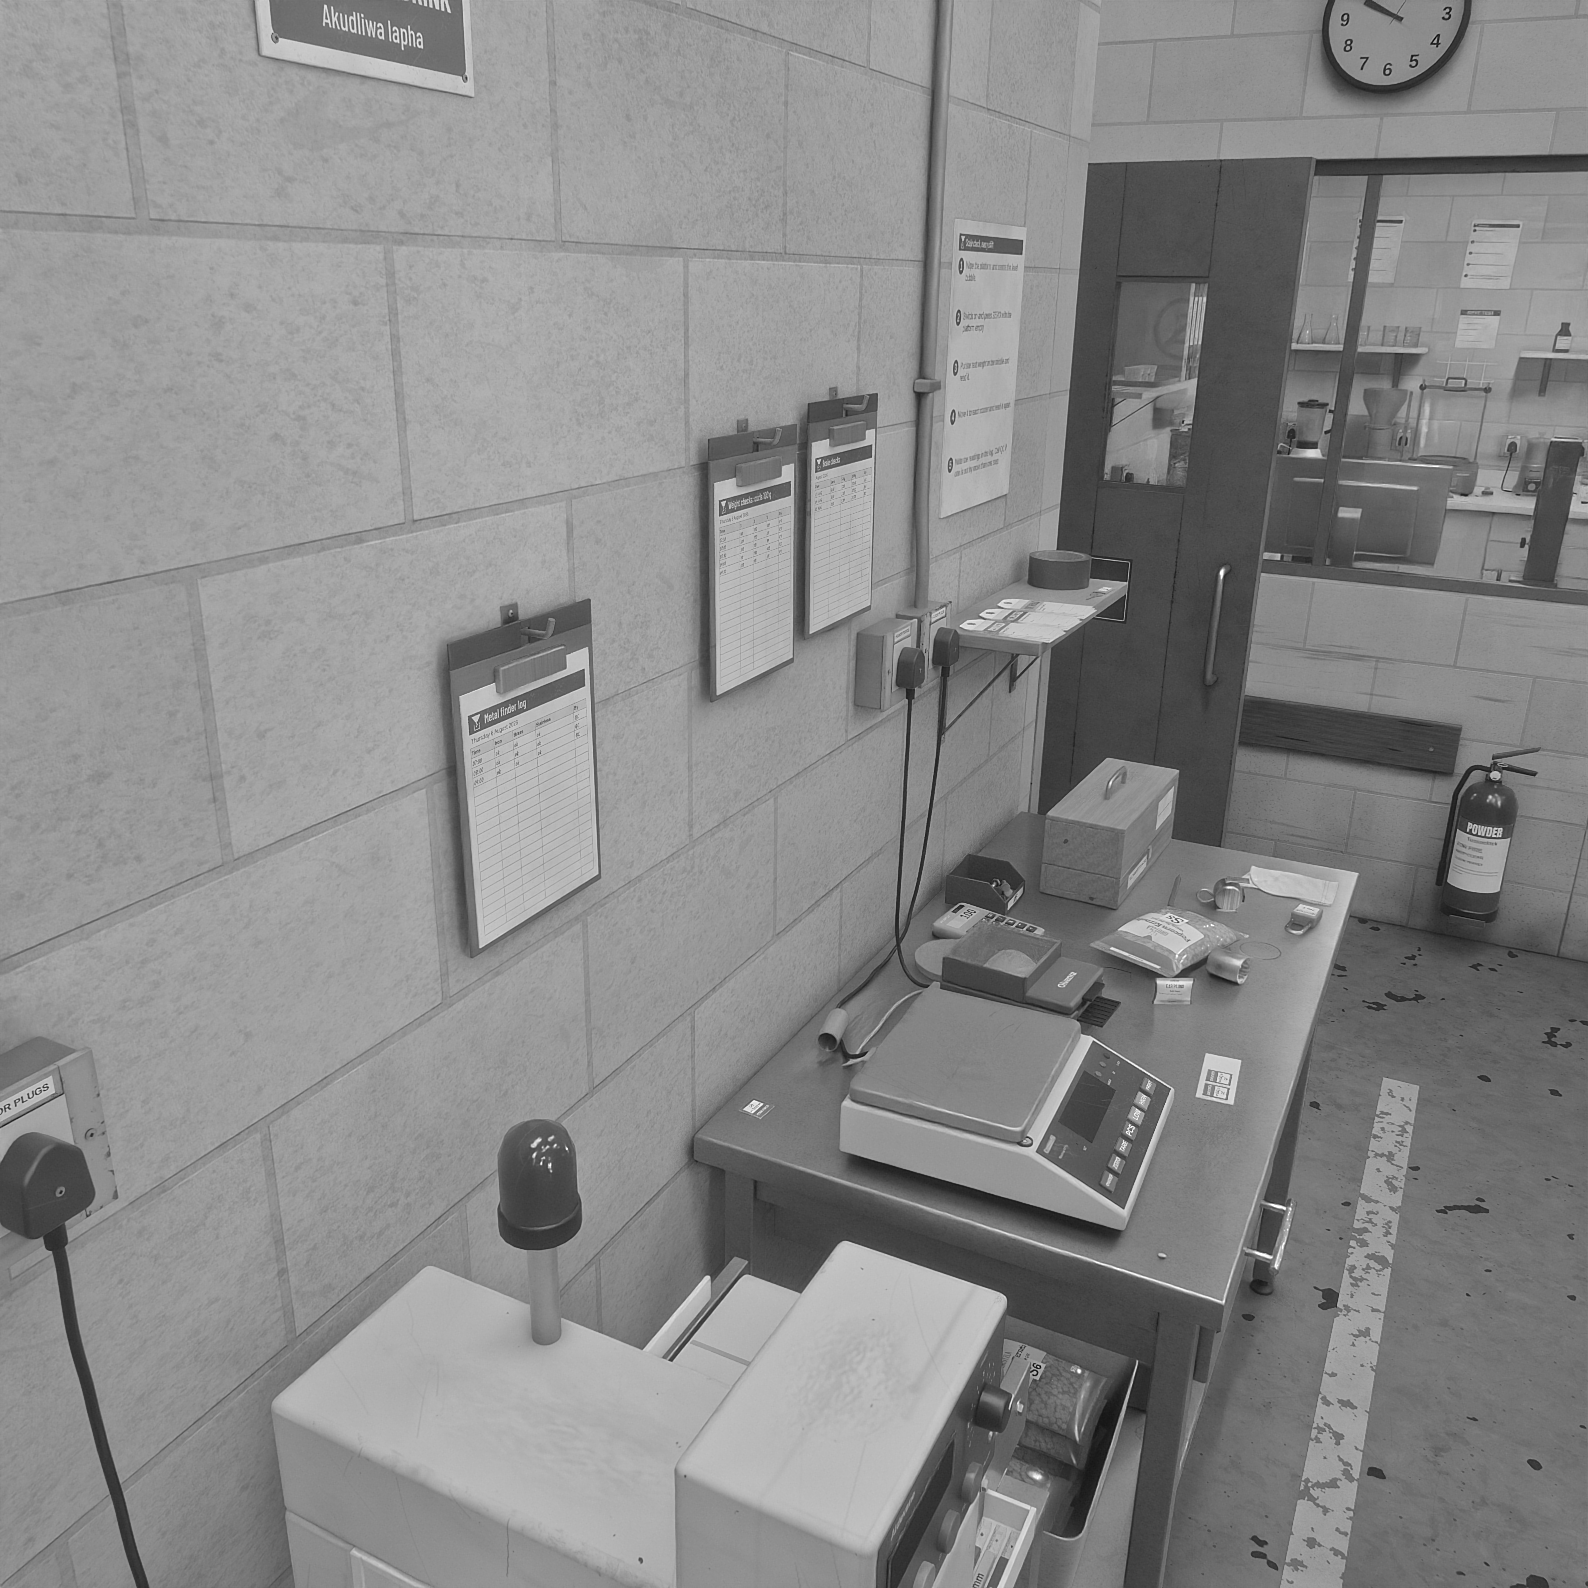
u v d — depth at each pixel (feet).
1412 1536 6.924
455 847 3.753
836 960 6.365
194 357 2.758
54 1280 2.833
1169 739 10.622
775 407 4.945
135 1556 2.922
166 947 2.943
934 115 5.689
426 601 3.484
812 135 4.849
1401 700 12.947
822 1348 2.759
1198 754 10.534
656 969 4.865
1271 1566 6.747
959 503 6.757
